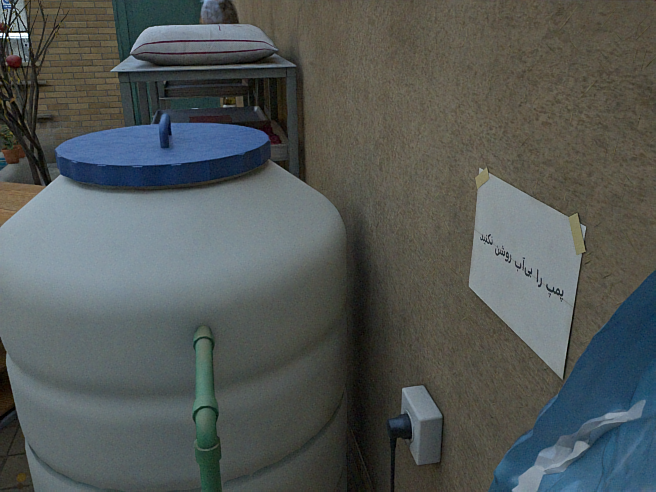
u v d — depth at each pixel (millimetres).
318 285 1067
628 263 469
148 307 917
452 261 815
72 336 942
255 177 1102
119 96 7226
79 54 6989
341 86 1377
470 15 702
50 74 7006
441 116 811
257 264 978
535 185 592
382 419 1260
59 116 7179
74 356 955
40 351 982
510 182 641
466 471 830
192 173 1011
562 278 557
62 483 1097
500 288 679
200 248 963
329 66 1487
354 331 1456
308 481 1179
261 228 1024
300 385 1089
